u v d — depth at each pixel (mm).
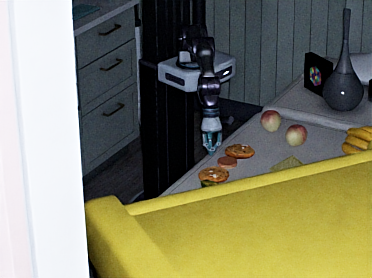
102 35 4495
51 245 1391
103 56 4580
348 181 2075
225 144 3570
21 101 1259
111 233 1901
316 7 4949
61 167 1373
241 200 2008
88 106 4555
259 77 5291
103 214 1965
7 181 1258
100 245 1946
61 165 1372
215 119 3263
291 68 5167
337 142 3570
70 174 1398
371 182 2068
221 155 3486
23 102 1260
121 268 1833
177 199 2085
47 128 1322
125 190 4751
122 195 4706
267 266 1775
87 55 4461
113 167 4972
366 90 4008
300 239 1860
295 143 3516
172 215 1956
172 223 1926
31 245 1360
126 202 4644
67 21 1310
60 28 1299
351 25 4889
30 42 1246
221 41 5321
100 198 2032
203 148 5158
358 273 1744
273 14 5092
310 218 1933
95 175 4880
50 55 1292
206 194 2107
